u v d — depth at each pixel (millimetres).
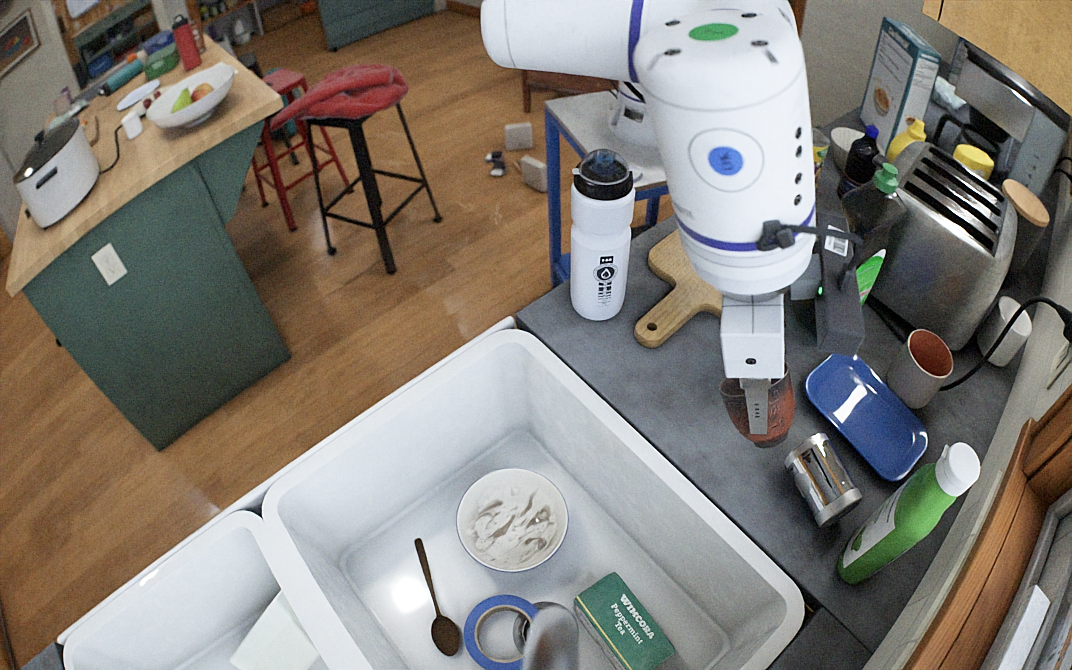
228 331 1658
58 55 2698
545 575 785
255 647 645
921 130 775
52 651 472
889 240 678
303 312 2053
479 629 732
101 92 1688
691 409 676
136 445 1725
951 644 325
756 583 572
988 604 336
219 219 1400
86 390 1887
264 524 609
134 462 1683
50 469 1656
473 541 783
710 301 752
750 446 642
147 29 5122
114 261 1209
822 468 556
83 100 1700
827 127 1081
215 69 1292
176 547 587
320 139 2829
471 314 2002
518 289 2062
